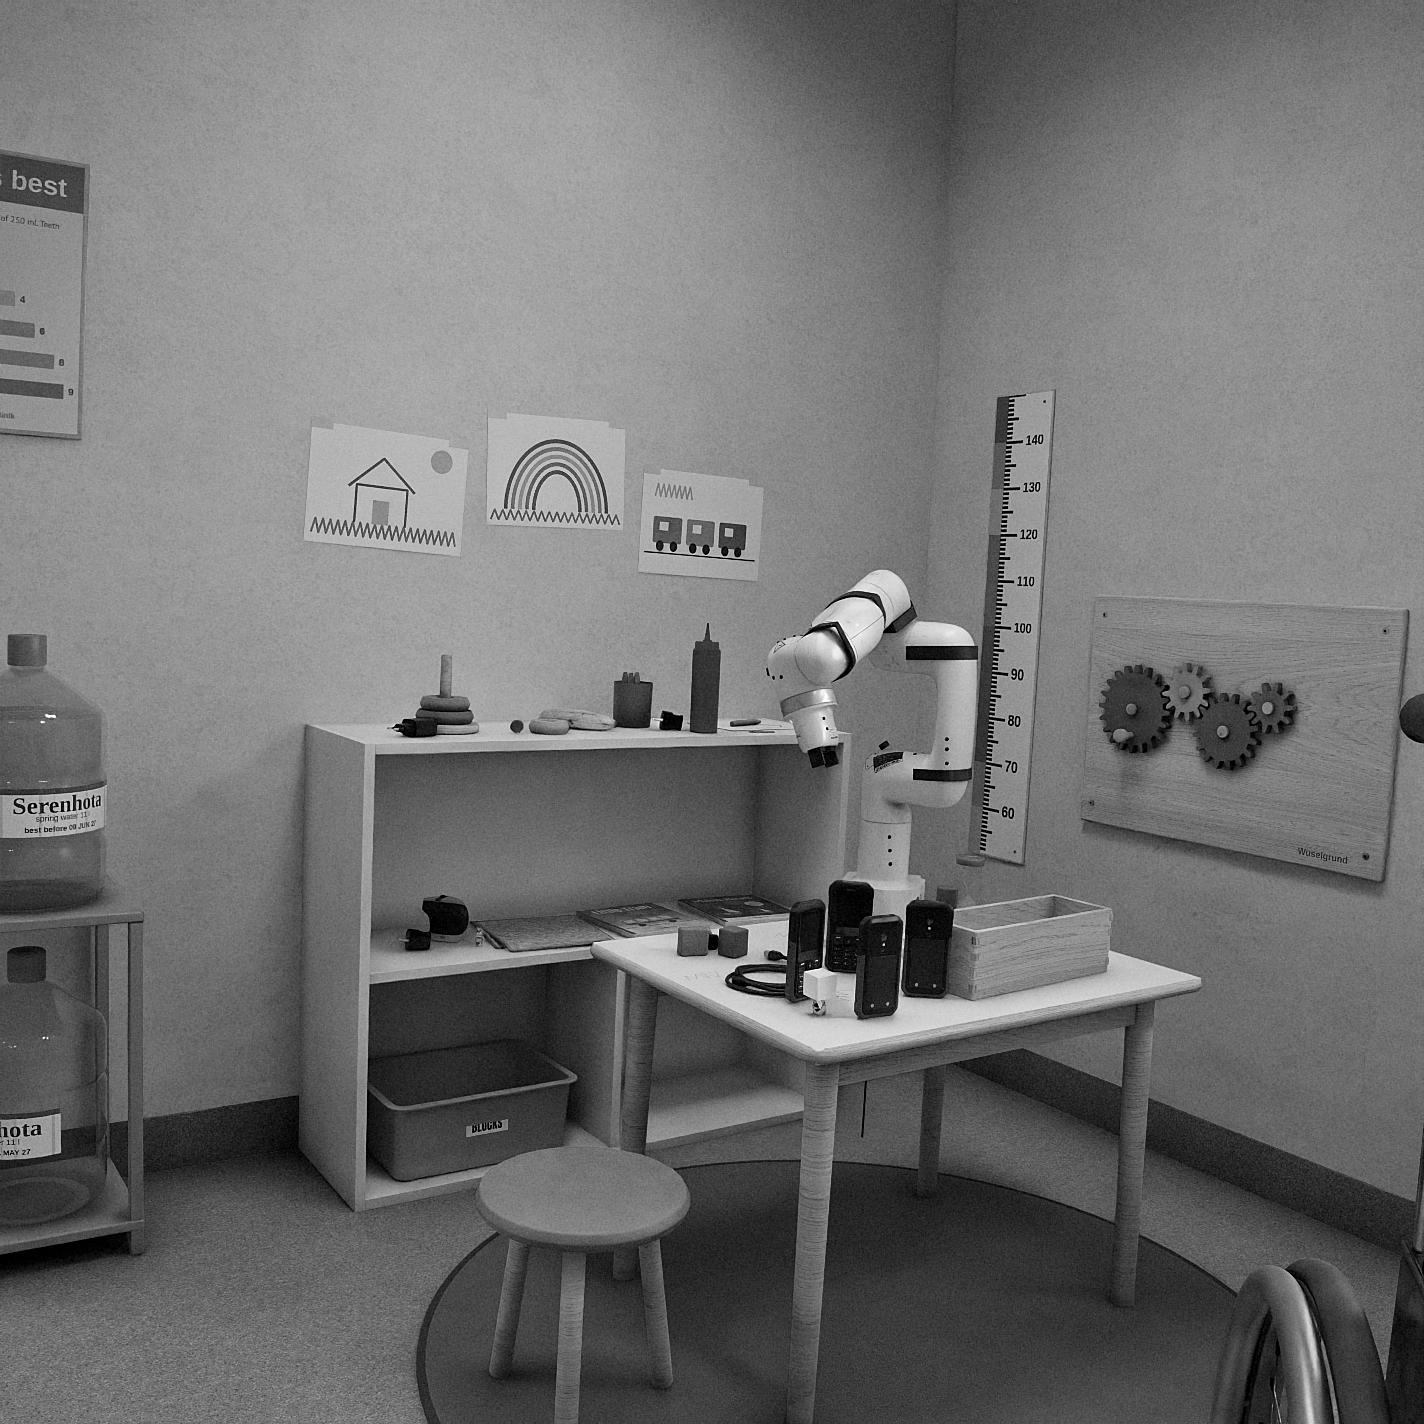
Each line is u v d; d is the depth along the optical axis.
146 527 2.286
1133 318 2.747
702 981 1.903
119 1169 2.355
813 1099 1.709
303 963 2.492
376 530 2.505
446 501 2.574
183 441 2.305
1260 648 2.498
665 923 2.674
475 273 2.562
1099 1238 2.310
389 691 2.551
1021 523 2.994
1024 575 2.989
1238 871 2.559
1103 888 2.823
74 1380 1.753
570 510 2.718
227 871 2.417
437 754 2.596
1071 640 2.890
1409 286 2.271
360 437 2.472
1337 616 2.371
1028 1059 2.988
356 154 2.417
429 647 2.586
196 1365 1.809
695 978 1.916
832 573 3.095
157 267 2.254
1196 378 2.626
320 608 2.464
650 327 2.779
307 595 2.449
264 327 2.360
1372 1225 2.329
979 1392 1.835
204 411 2.319
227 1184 2.362
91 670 2.260
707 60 2.790
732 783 2.978
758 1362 1.887
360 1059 2.268
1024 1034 1.913
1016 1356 1.929
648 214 2.751
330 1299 2.003
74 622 2.238
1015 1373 1.885
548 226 2.634
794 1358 1.733
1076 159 2.861
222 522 2.354
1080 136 2.851
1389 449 2.307
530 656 2.703
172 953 2.377
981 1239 2.290
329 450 2.443
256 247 2.339
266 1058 2.487
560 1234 1.608
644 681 2.729
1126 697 2.729
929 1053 1.814
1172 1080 2.682
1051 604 2.934
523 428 2.646
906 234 3.120
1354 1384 0.820
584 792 2.779
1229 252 2.560
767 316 2.932
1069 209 2.879
